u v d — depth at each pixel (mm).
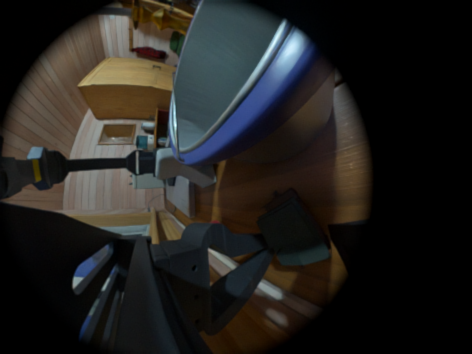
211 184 148
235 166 100
